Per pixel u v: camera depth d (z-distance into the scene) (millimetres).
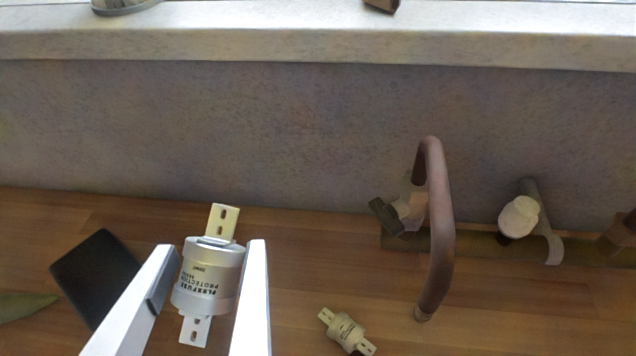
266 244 426
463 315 356
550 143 319
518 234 275
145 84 329
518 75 271
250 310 127
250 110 338
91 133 397
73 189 503
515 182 367
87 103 359
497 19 210
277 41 223
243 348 113
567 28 199
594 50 199
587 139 310
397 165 371
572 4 220
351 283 387
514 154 336
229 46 231
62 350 353
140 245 434
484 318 353
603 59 203
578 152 323
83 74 329
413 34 208
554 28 200
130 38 235
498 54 210
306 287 386
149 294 137
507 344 335
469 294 371
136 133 386
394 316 360
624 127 294
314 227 439
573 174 346
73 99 357
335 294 379
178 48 237
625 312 347
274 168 402
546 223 320
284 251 418
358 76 292
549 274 380
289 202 453
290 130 351
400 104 308
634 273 374
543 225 319
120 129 385
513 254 302
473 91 288
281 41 223
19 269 420
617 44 195
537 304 359
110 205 481
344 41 217
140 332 129
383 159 366
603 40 194
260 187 435
